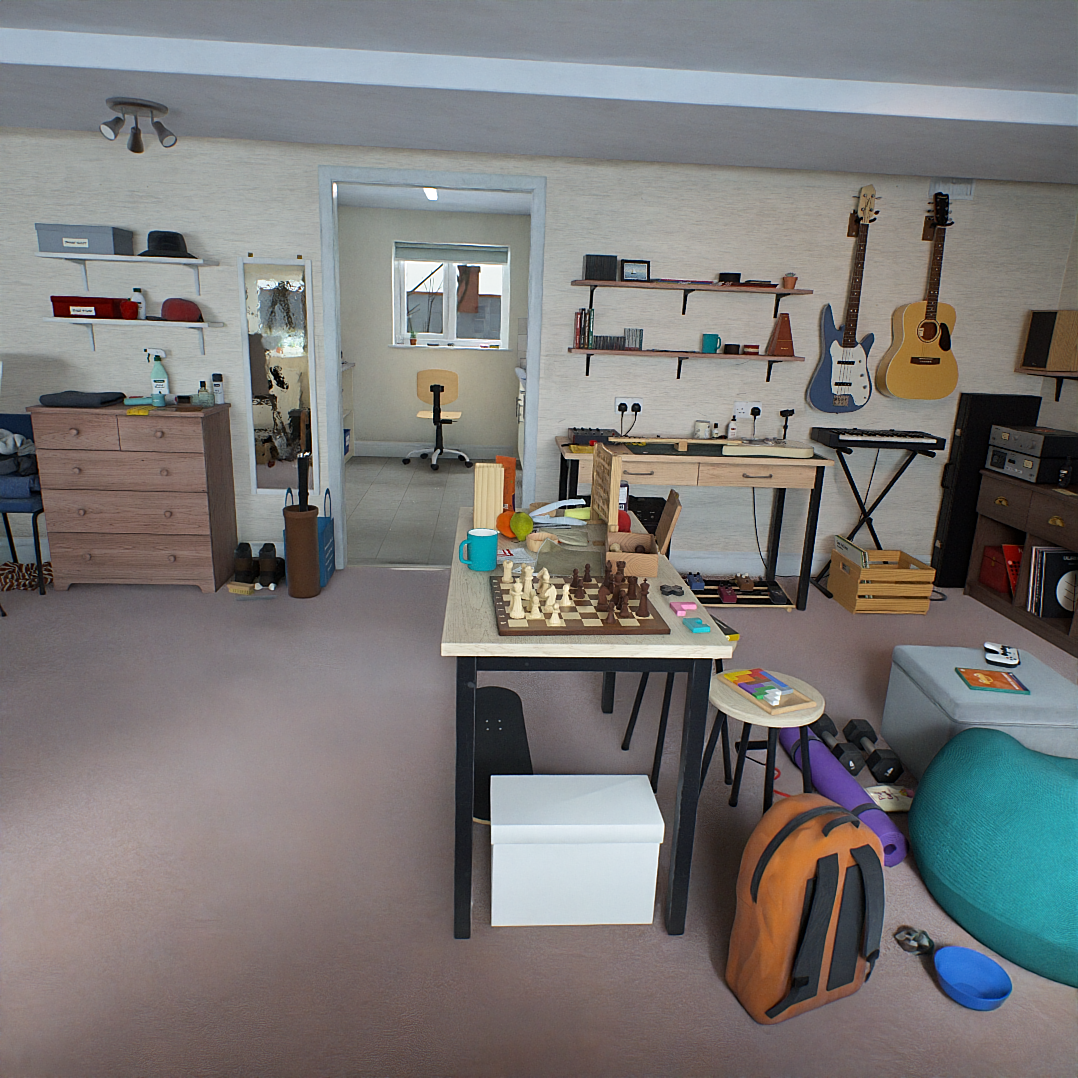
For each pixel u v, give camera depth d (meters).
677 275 4.161
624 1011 1.681
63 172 3.850
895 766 2.544
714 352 4.156
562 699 3.044
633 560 2.078
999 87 2.539
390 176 3.933
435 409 7.220
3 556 4.323
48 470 3.804
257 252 4.002
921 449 4.169
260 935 1.846
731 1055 1.590
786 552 4.620
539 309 4.148
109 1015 1.624
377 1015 1.649
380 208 7.368
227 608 3.825
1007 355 4.387
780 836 1.601
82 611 3.719
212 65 2.403
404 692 3.051
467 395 7.882
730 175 4.045
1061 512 3.681
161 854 2.104
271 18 2.181
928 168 3.378
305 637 3.526
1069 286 4.249
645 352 4.054
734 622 3.902
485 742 2.543
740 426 4.401
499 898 1.882
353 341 7.674
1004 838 1.785
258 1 2.063
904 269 4.226
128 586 4.068
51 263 3.956
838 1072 1.562
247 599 3.947
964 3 1.903
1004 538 4.360
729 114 2.634
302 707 2.906
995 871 1.791
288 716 2.838
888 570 4.003
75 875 2.015
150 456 3.817
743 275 4.182
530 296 4.136
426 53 2.425
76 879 2.001
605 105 2.583
